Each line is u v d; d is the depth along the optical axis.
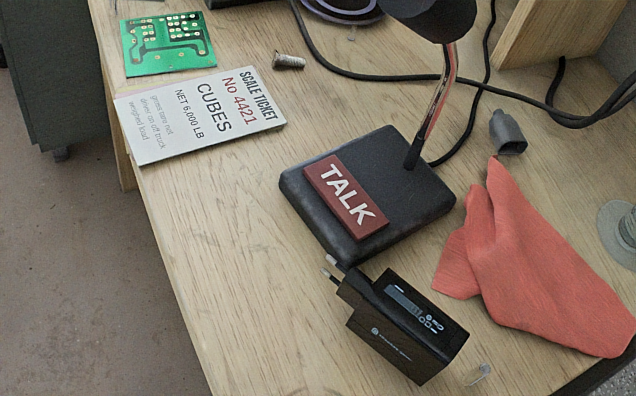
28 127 1.263
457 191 0.459
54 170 1.449
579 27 0.558
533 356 0.383
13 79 1.125
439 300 0.397
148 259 1.355
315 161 0.422
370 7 0.569
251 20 0.540
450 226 0.437
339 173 0.413
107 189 1.447
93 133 1.370
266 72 0.500
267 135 0.458
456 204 0.451
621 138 0.546
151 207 0.400
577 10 0.528
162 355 1.223
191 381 1.202
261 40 0.525
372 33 0.561
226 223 0.403
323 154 0.428
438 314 0.325
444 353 0.312
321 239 0.397
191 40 0.506
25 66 1.097
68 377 1.146
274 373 0.346
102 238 1.363
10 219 1.338
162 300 1.300
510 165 0.488
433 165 0.459
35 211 1.367
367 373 0.357
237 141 0.449
